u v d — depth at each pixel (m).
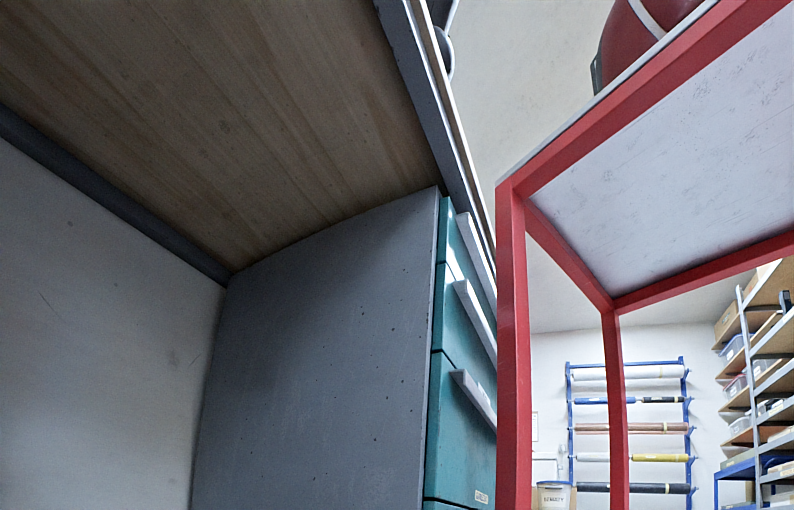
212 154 0.380
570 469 3.022
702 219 0.463
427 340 0.393
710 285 2.164
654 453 2.753
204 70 0.282
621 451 0.695
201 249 0.559
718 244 0.504
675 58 0.256
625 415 0.708
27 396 0.371
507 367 0.436
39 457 0.390
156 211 0.463
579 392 3.058
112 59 0.262
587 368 3.034
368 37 0.262
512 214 0.439
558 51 1.007
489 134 1.369
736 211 0.434
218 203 0.461
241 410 0.527
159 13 0.232
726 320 2.276
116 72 0.273
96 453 0.461
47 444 0.398
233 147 0.373
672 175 0.402
